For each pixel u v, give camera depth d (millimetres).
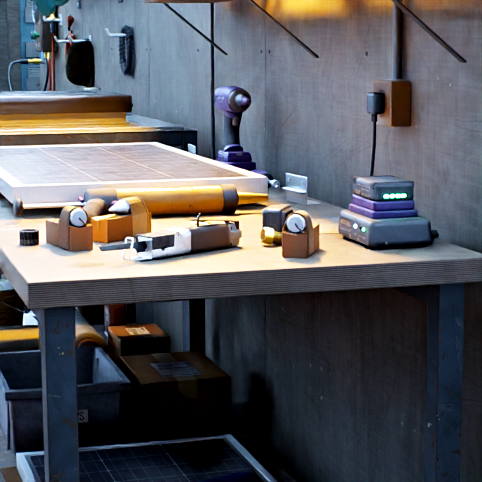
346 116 2727
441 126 2295
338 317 2826
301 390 3082
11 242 2203
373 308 2634
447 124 2272
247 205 2697
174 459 2964
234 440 3100
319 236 2136
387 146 2528
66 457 1927
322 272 1967
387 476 2602
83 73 5414
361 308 2696
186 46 3960
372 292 2635
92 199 2462
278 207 2249
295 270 1953
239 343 3560
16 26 9203
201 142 3844
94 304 1870
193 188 2533
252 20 3317
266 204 2713
